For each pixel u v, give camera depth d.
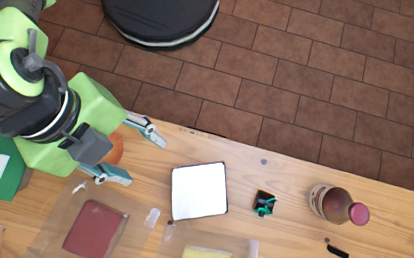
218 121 1.675
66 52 1.695
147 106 1.656
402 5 2.041
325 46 1.885
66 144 0.387
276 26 1.888
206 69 1.755
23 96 0.321
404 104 1.828
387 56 1.913
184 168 0.672
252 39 1.844
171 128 0.816
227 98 1.719
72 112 0.383
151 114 1.646
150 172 0.777
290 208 0.789
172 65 1.740
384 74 1.873
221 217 0.765
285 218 0.781
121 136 0.796
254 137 1.670
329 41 1.899
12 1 0.411
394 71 1.887
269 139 1.677
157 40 1.531
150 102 1.664
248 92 1.743
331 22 1.941
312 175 0.820
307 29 1.906
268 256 0.750
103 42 1.735
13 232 0.707
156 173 0.778
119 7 1.541
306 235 0.774
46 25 1.728
